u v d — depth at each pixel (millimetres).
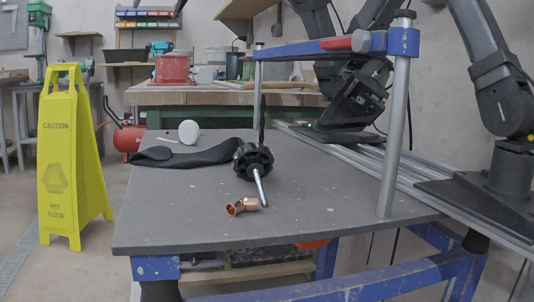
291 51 581
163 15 2987
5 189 2193
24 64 2878
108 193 2318
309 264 1221
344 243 1139
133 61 2897
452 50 636
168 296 332
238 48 2407
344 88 528
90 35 2864
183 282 1076
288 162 587
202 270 1152
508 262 503
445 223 680
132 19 3060
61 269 1343
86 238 1654
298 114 1030
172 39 3236
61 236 1637
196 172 507
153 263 304
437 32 673
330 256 1031
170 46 1581
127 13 2882
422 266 447
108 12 3000
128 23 2912
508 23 483
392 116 338
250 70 1367
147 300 328
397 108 332
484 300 548
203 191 430
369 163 532
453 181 423
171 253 296
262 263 1204
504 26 493
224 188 445
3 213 1800
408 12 300
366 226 349
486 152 567
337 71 674
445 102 673
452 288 512
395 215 373
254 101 878
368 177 518
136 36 3150
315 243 550
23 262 1333
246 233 322
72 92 1452
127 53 2846
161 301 327
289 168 551
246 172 449
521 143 335
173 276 314
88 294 1206
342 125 523
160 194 410
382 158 604
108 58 2817
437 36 675
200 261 1172
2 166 2743
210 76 1431
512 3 465
